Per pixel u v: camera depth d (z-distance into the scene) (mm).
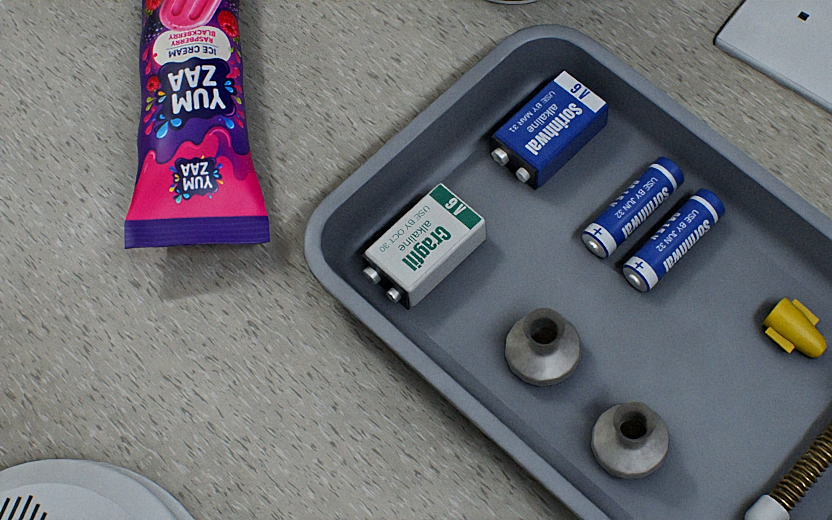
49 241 607
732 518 530
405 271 565
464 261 585
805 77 613
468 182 602
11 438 567
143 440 563
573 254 583
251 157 600
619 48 632
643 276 562
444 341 570
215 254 599
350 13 650
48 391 575
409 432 558
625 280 577
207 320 585
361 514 544
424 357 542
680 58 627
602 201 594
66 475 522
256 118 627
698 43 630
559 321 541
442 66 633
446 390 535
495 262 584
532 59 611
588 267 580
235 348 579
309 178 612
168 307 589
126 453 561
